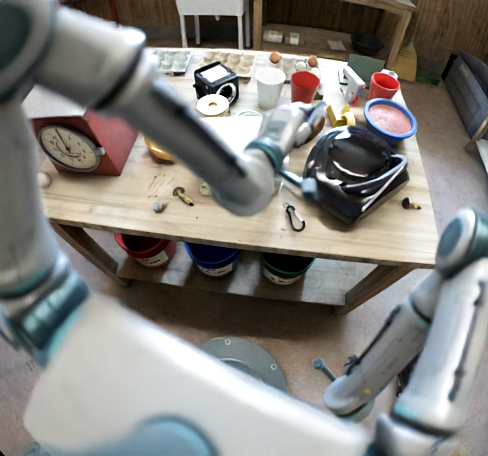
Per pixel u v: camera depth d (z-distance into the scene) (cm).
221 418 18.1
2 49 10.9
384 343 39.6
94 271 154.0
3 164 16.4
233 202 37.8
